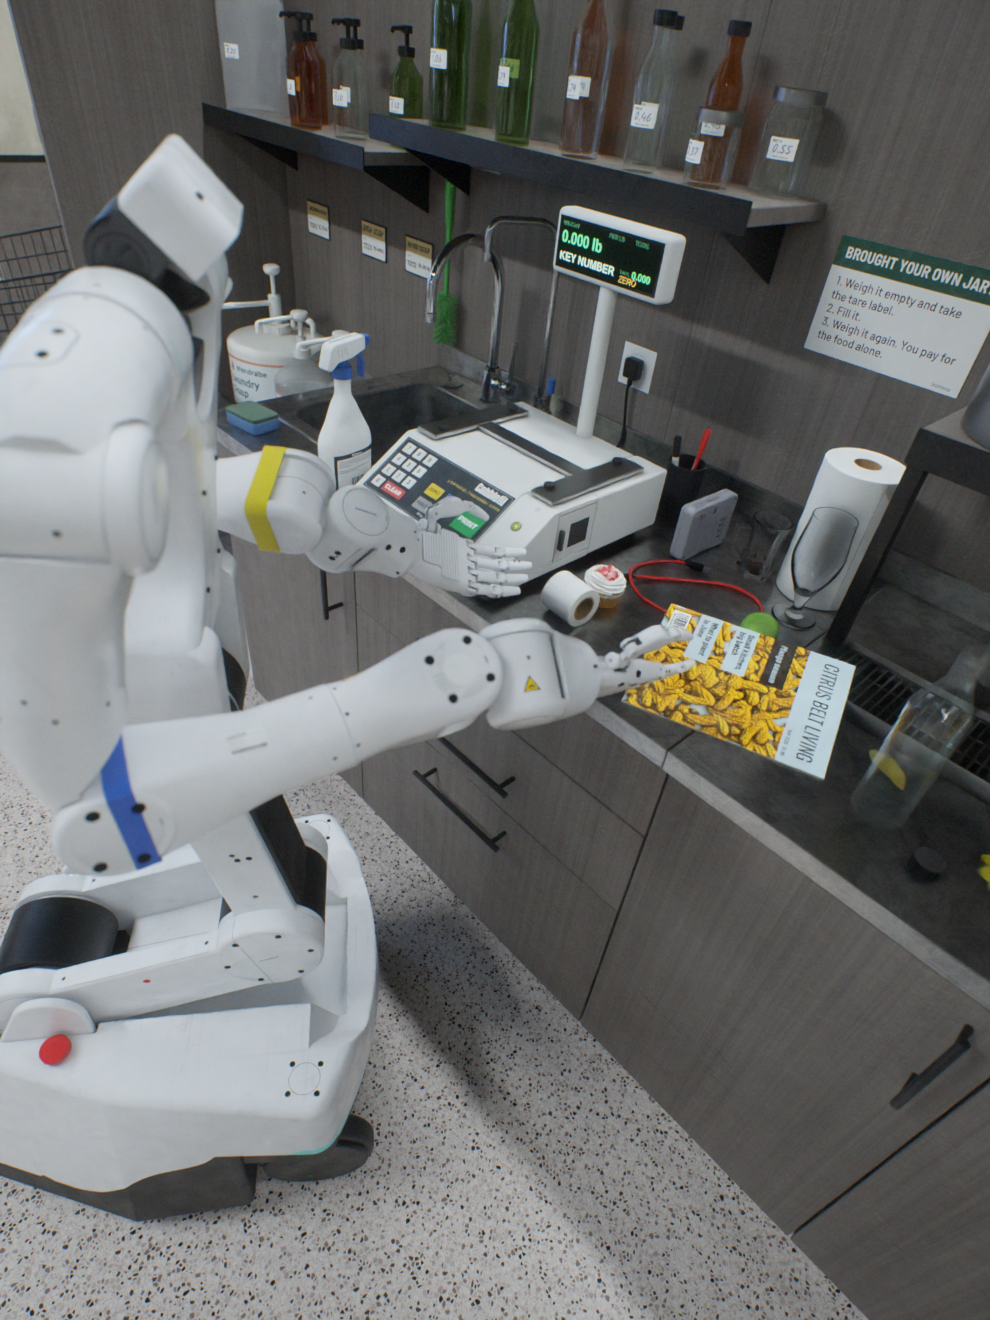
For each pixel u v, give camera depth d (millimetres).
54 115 1698
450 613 1222
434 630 1279
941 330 1115
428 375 1870
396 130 1443
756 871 947
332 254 2098
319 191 2031
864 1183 1036
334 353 1194
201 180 551
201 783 589
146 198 512
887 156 1081
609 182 1166
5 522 423
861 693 1038
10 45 3171
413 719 654
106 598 466
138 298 516
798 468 1362
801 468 1358
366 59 1723
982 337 1082
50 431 418
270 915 1063
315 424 1687
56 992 1071
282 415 1597
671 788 1001
